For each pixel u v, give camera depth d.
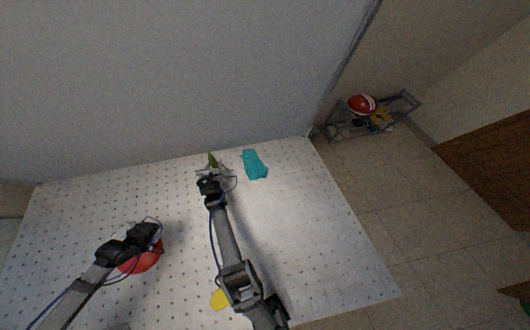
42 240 0.746
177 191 0.841
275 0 0.327
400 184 1.605
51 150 0.636
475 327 1.097
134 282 0.655
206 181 0.597
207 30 0.352
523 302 1.134
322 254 0.683
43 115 0.474
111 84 0.426
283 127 0.851
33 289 0.654
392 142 1.851
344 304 0.602
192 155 0.947
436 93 1.586
